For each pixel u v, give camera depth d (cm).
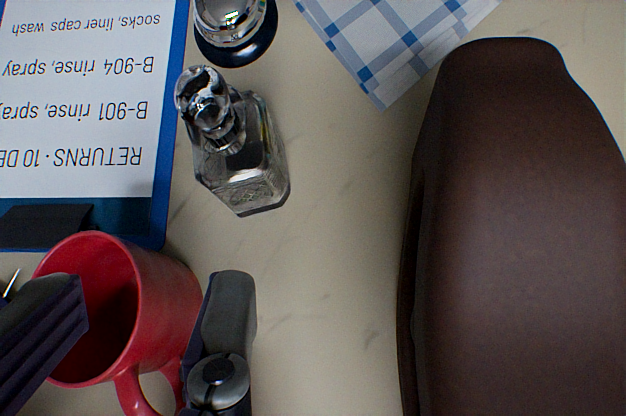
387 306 30.4
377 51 34.4
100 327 30.1
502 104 16.7
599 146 15.3
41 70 38.9
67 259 25.5
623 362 14.4
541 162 15.4
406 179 32.4
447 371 15.4
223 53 35.8
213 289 9.9
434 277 16.6
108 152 35.9
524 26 34.1
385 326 30.1
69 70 38.4
